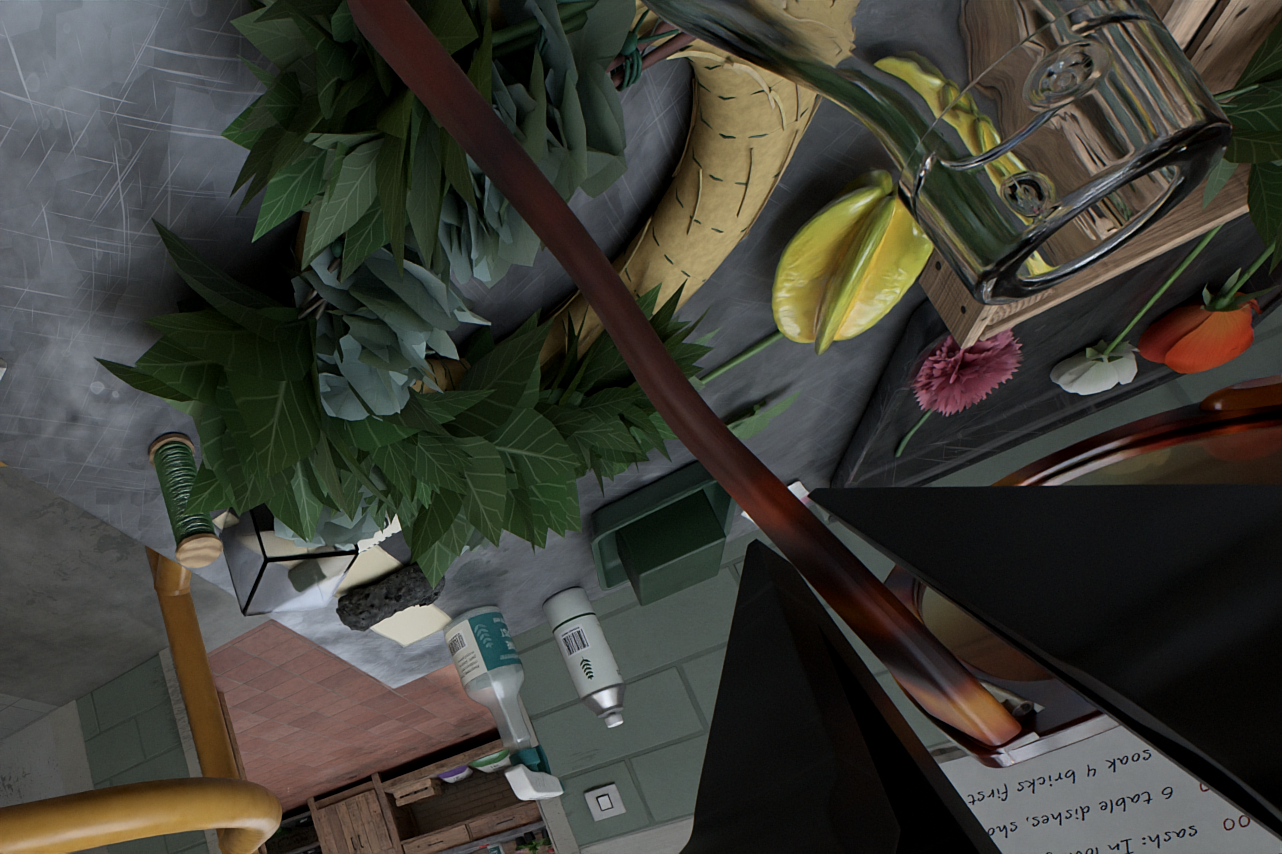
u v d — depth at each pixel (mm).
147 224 325
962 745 106
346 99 222
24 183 296
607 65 244
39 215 309
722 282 454
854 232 389
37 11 246
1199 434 109
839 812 75
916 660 96
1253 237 549
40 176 295
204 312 314
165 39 262
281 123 220
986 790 1508
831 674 99
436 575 477
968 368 560
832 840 72
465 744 6046
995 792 1501
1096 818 1422
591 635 868
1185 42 365
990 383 552
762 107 301
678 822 1815
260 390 303
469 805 6396
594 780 1925
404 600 705
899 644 96
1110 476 1456
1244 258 574
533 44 245
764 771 91
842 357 567
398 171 225
